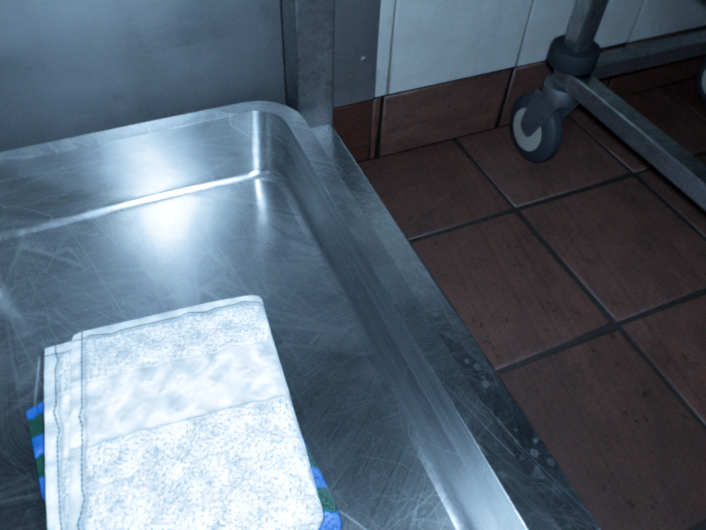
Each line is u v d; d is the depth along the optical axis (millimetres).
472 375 426
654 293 691
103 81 595
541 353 633
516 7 740
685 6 865
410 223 756
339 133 773
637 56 743
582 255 728
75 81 584
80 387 333
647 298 686
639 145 641
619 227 763
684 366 626
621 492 533
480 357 436
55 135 616
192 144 487
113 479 299
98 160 463
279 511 289
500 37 765
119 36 570
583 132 899
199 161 500
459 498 335
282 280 450
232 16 600
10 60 546
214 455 309
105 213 491
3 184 444
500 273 704
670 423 581
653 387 607
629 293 690
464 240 738
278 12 617
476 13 722
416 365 349
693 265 723
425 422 355
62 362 348
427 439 358
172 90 633
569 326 656
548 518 278
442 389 324
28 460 351
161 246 469
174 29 586
